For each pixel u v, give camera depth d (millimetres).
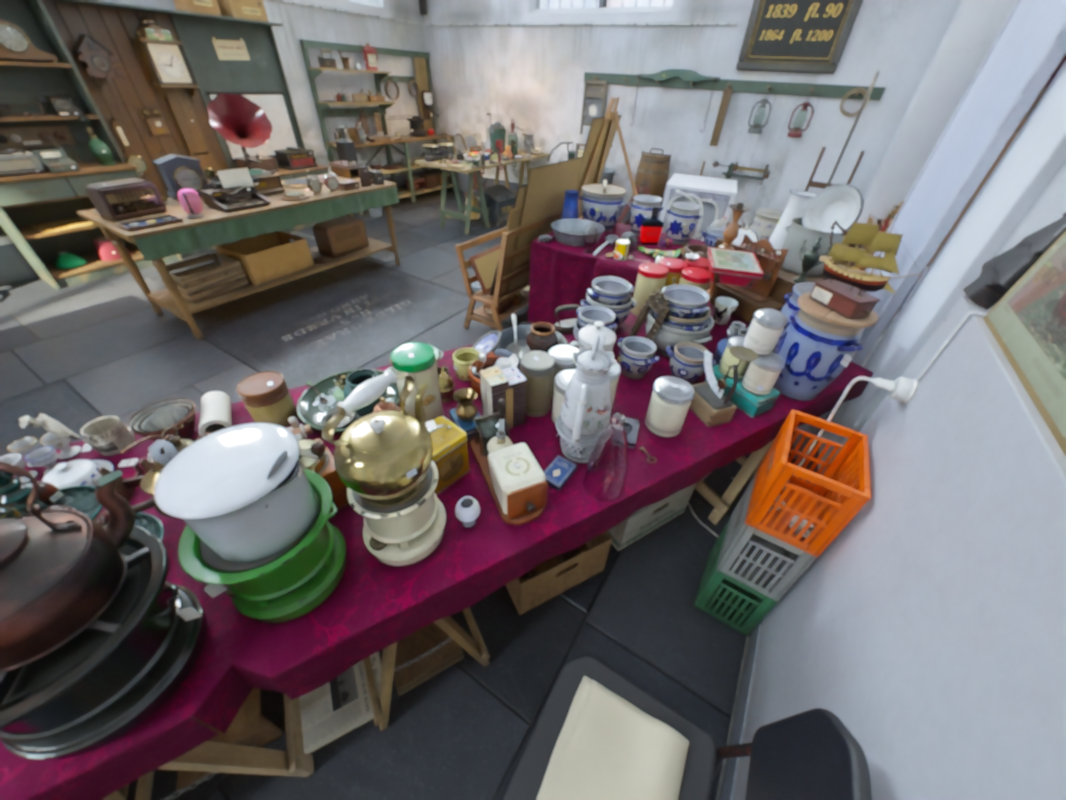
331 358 2736
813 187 4095
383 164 5853
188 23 3679
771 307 1706
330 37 4707
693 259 1788
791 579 1214
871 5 3458
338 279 3751
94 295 3283
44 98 3103
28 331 2822
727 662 1400
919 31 3392
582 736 855
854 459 1141
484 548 885
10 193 2954
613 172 4944
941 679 563
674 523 1834
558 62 4970
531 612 1500
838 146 4011
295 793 1099
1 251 3271
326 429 596
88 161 3468
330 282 3692
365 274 3871
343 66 4769
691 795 796
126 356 2650
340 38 4799
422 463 700
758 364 1215
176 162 2774
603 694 916
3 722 458
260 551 624
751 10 3827
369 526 788
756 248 1726
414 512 759
